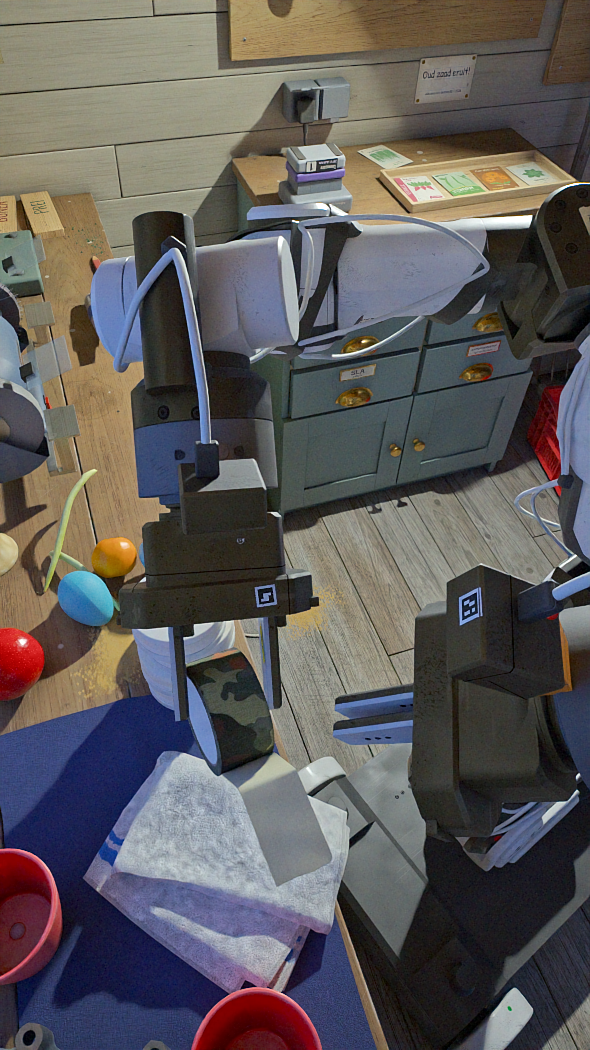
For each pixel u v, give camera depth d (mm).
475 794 356
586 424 662
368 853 1421
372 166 1741
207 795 759
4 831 764
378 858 1415
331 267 672
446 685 370
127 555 950
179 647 447
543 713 332
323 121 1752
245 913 700
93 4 1433
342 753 1748
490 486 2342
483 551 2168
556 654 290
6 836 761
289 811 430
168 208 1782
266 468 444
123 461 1127
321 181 1540
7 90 1491
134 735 834
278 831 423
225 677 463
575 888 1414
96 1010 666
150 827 732
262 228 652
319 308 675
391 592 2059
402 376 1899
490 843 1024
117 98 1568
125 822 758
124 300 437
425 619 396
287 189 1563
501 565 2138
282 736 1770
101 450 1141
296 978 689
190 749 830
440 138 1861
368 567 2113
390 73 1722
